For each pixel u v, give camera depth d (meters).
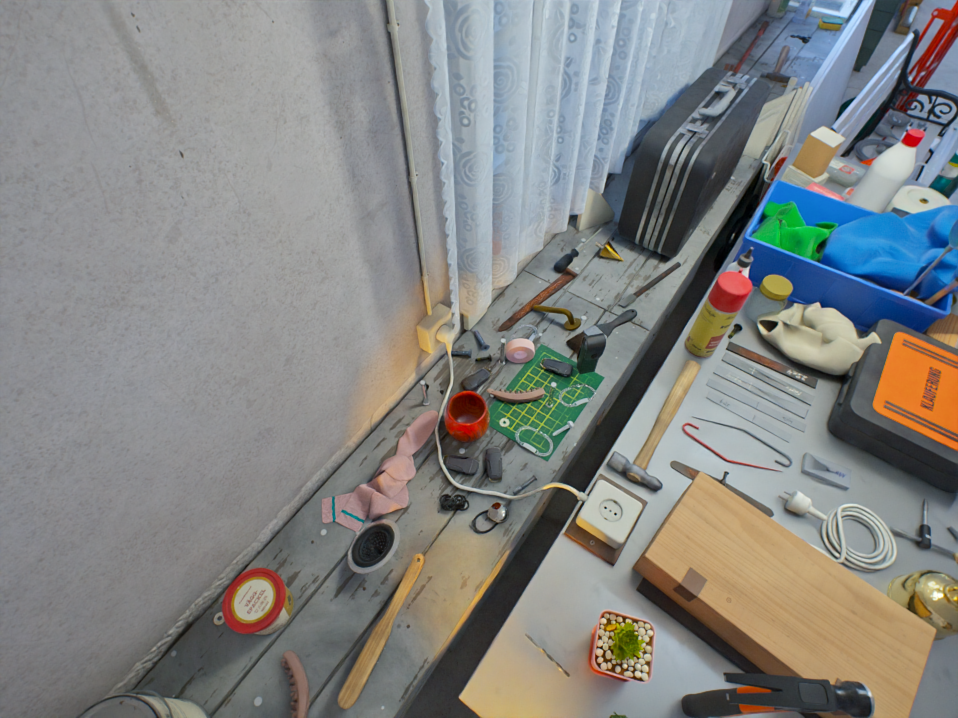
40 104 0.404
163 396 0.639
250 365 0.742
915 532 0.874
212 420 0.730
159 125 0.487
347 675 0.873
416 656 0.890
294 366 0.827
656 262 1.472
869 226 1.137
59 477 0.571
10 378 0.481
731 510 0.807
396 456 1.094
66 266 0.476
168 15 0.449
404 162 0.814
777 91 2.066
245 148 0.573
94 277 0.502
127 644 0.804
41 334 0.486
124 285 0.531
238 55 0.517
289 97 0.589
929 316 1.030
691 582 0.742
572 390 1.212
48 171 0.430
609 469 0.947
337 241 0.771
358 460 1.111
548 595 0.819
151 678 0.870
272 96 0.570
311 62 0.591
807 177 1.450
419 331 1.109
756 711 0.543
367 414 1.109
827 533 0.868
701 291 2.446
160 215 0.529
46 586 0.625
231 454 0.800
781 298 1.085
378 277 0.903
